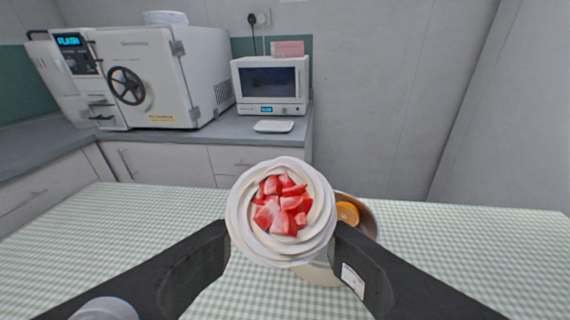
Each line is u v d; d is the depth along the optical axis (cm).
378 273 9.1
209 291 42.3
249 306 39.7
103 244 53.2
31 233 57.2
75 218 61.6
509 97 93.1
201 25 126.1
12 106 115.4
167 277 8.1
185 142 92.5
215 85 107.4
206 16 123.3
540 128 79.3
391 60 120.8
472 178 113.3
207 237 11.1
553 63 75.9
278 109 108.1
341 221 13.6
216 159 97.1
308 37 120.7
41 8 125.7
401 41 115.6
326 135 149.7
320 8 113.5
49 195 84.0
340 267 11.7
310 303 39.7
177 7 123.2
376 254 10.0
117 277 8.0
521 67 88.1
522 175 85.5
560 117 72.9
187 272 9.5
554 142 74.4
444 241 50.5
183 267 9.2
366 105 135.3
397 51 118.2
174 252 9.7
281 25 120.1
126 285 7.6
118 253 50.7
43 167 81.8
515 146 89.1
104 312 5.2
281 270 45.6
